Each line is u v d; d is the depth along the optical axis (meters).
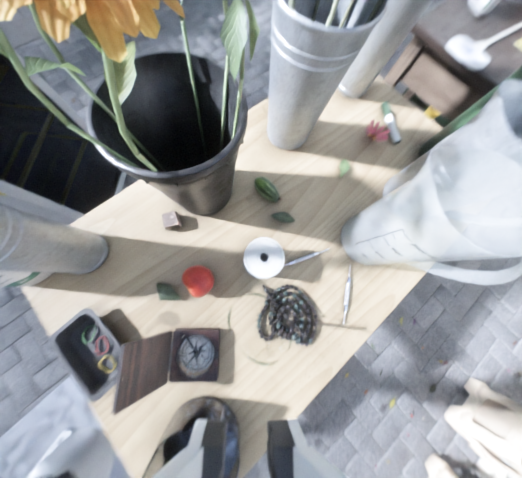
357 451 0.950
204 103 0.302
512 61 0.510
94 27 0.068
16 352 0.975
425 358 1.065
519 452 0.766
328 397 0.996
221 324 0.372
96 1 0.067
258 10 1.679
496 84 0.488
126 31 0.067
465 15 0.547
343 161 0.470
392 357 1.057
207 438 0.074
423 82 0.620
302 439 0.075
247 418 0.338
